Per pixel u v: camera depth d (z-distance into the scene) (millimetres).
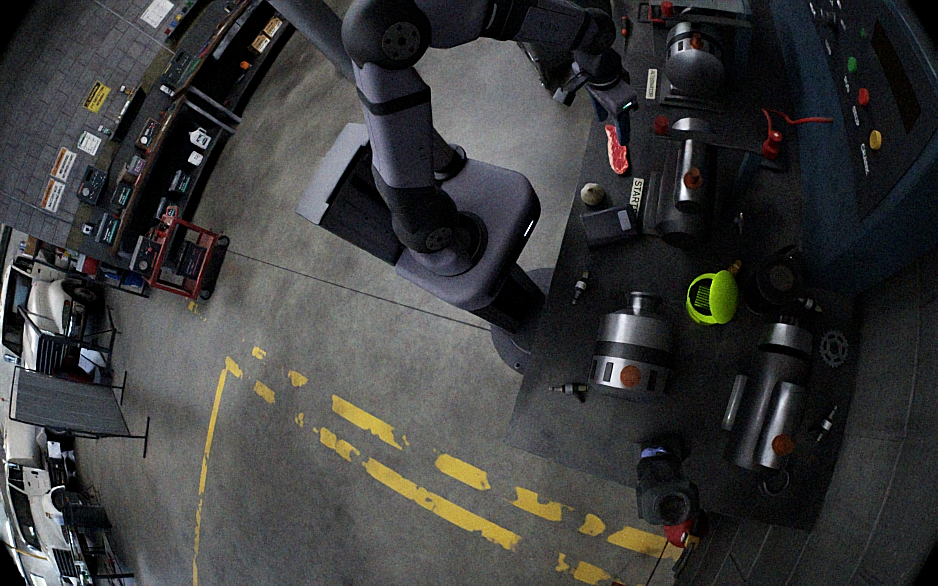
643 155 719
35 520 2884
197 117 3650
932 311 229
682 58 579
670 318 622
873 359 381
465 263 605
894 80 170
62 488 4349
